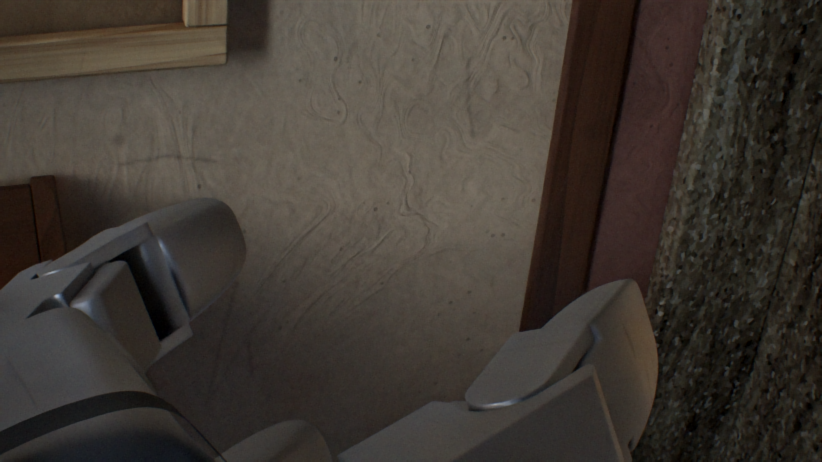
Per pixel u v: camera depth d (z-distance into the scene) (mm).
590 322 216
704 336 783
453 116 675
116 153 629
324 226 690
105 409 167
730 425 839
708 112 688
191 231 281
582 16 656
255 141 649
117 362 191
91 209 642
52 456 169
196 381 722
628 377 220
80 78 602
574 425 192
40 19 562
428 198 699
